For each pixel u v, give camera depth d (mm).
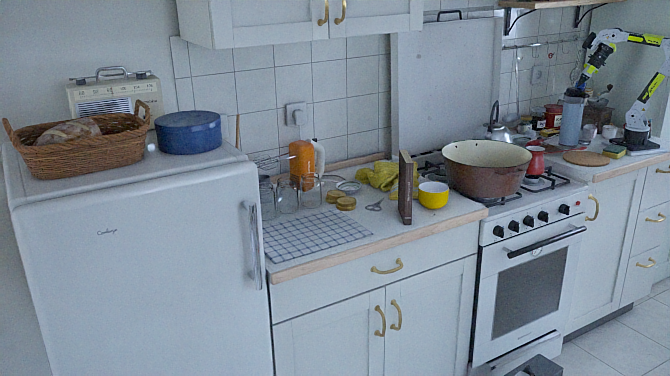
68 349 1288
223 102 1930
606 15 2684
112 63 1712
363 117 2252
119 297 1311
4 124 1261
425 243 1817
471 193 1976
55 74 1642
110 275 1283
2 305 1772
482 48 2400
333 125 2191
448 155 2136
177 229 1332
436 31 2251
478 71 2424
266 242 1659
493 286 2042
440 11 2208
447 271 1918
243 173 1375
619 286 2570
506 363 2206
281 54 1983
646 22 2527
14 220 1147
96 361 1333
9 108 1609
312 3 1627
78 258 1233
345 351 1798
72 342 1287
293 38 1632
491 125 2264
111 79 1622
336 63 2109
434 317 1973
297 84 2053
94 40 1666
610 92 2749
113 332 1331
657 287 3041
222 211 1378
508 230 1992
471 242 1934
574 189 2123
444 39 2283
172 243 1336
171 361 1440
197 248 1375
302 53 2024
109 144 1322
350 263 1678
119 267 1288
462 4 2327
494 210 1976
